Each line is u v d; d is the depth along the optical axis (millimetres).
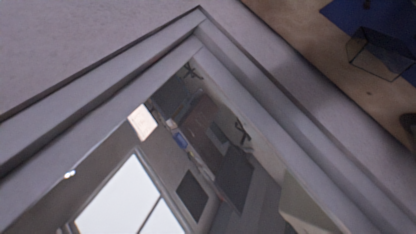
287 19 476
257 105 395
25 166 199
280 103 380
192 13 459
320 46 447
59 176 205
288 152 351
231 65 415
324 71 469
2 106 187
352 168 347
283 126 384
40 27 257
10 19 247
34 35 247
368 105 430
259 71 420
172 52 393
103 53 271
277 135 366
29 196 187
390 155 396
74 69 239
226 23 467
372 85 405
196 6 469
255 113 379
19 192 186
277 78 407
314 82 459
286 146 358
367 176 351
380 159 374
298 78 441
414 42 323
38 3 281
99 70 267
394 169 372
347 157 360
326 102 425
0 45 222
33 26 254
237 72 411
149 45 336
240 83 422
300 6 437
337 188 344
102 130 250
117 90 294
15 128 191
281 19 488
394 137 448
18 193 186
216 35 441
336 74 451
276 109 375
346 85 445
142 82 320
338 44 416
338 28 401
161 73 347
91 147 233
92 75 259
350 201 338
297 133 363
